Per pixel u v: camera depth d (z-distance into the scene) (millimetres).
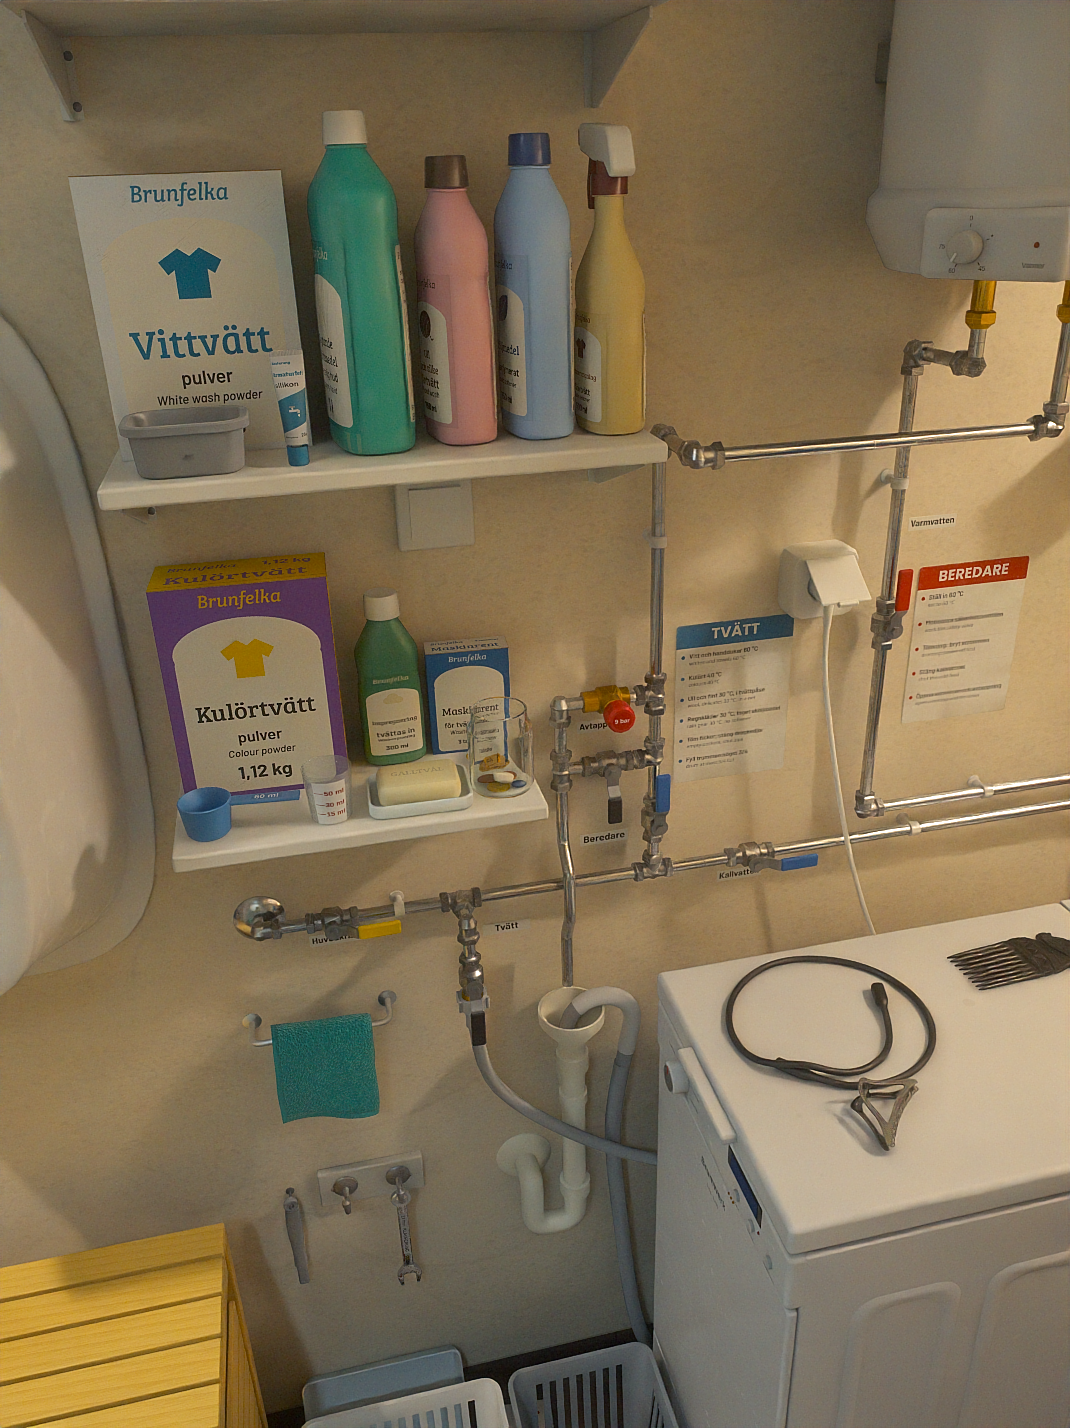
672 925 1491
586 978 1496
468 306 961
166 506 1120
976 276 905
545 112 1048
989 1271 1157
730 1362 1327
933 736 1456
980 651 1415
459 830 1121
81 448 1080
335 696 1140
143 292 949
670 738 1367
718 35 1053
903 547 1328
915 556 1337
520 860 1393
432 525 1174
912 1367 1199
